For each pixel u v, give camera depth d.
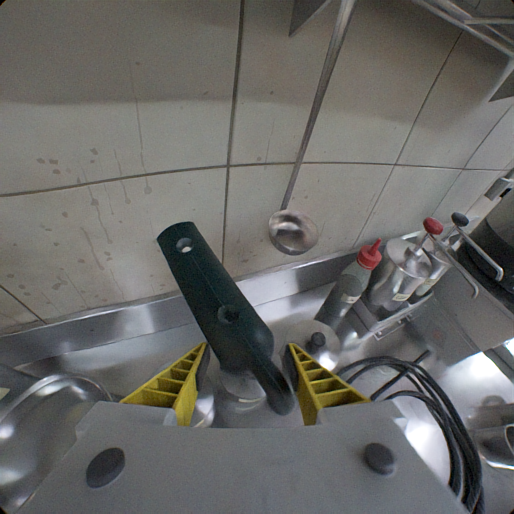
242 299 0.133
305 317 0.495
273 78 0.211
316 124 0.270
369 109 0.279
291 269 0.451
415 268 0.399
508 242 0.432
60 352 0.347
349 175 0.358
